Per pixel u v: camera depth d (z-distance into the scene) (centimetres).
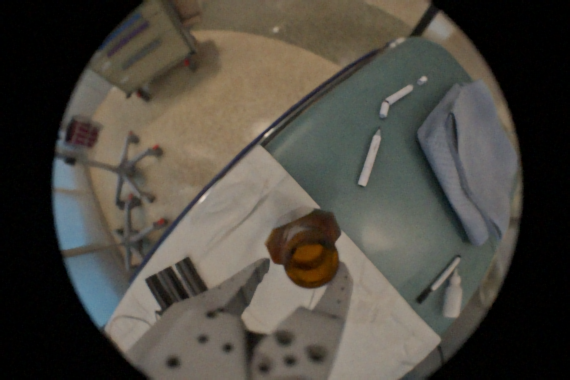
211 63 97.7
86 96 78.1
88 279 48.5
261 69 95.9
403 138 23.2
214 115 93.5
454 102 16.5
